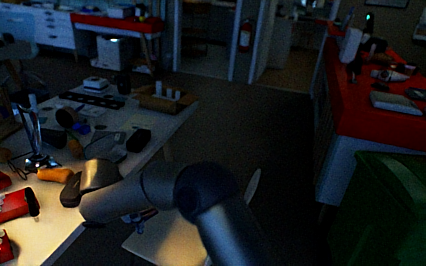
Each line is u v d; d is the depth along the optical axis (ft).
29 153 3.925
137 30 14.400
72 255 5.700
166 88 6.021
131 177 1.651
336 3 12.764
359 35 7.989
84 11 15.603
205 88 14.542
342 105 5.522
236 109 12.578
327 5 23.307
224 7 21.973
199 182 1.308
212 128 10.853
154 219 4.628
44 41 16.350
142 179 1.557
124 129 4.968
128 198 1.627
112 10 14.522
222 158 9.141
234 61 15.296
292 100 14.082
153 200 1.494
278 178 8.465
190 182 1.324
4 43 9.106
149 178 1.502
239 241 1.241
